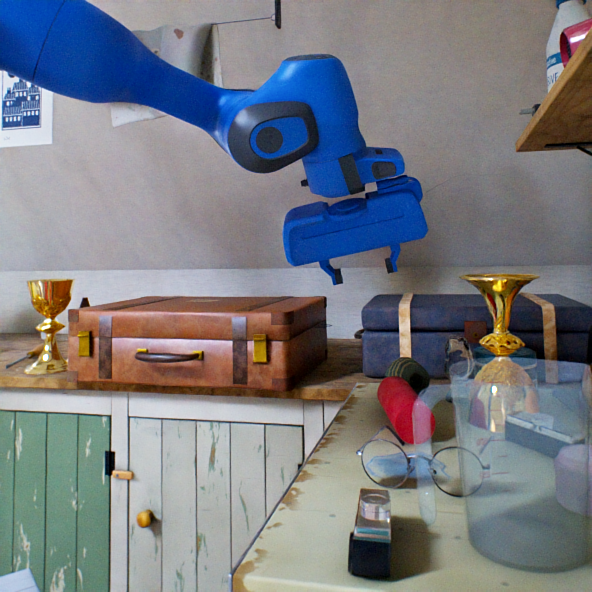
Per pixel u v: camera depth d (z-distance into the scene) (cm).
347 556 48.0
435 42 126.8
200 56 112.5
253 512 116.3
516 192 147.7
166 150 157.0
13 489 129.1
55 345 135.7
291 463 115.3
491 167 144.3
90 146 160.3
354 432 79.7
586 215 148.7
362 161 73.8
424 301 128.3
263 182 158.6
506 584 43.7
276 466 115.9
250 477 116.9
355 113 73.6
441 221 157.3
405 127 141.1
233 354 113.7
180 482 120.2
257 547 49.8
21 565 127.3
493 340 82.5
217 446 119.0
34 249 191.3
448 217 156.1
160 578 119.8
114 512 123.1
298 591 44.4
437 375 116.6
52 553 125.8
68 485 126.1
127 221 176.3
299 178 155.8
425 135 141.6
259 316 113.1
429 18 123.7
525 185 146.0
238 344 113.6
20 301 198.9
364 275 172.5
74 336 125.9
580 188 144.0
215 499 118.3
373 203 77.7
